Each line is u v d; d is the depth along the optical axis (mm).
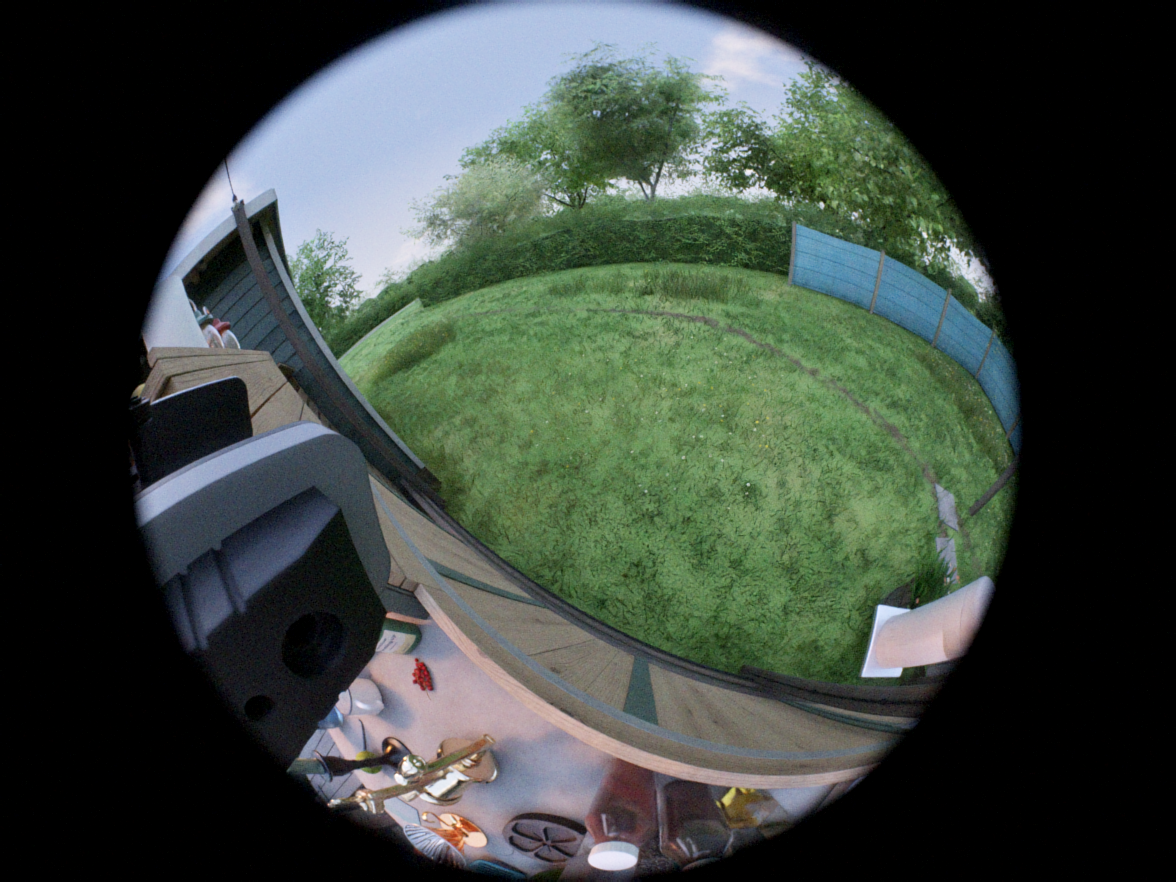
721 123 3147
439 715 192
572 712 171
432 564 450
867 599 609
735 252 4683
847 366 1932
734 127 2366
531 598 979
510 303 6134
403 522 602
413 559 383
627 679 398
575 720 155
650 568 1359
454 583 457
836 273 2860
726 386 2155
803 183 2912
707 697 390
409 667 253
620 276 5533
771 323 2841
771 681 473
